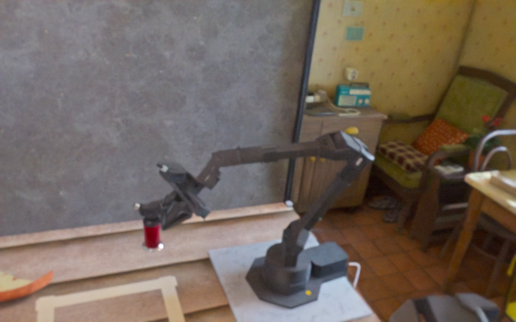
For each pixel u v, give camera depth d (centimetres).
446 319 53.6
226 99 132.6
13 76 108.6
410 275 265.2
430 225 280.8
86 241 128.0
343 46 293.5
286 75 136.5
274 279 113.7
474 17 317.4
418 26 307.8
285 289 113.9
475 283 264.9
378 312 234.6
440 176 267.8
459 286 260.8
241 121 137.9
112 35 112.8
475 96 304.6
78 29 109.3
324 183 293.0
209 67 126.2
